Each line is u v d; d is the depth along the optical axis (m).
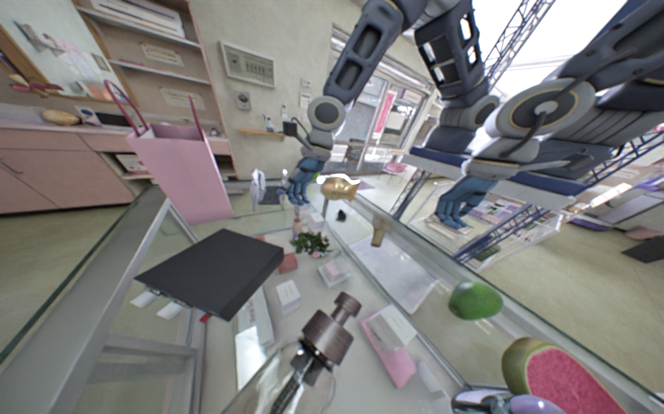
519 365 0.161
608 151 0.321
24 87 0.952
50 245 0.972
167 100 1.306
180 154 0.242
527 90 0.162
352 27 1.576
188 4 0.965
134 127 0.224
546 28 1.388
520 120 0.171
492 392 0.145
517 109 0.169
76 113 1.140
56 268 0.865
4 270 0.818
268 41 1.365
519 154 0.187
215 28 1.190
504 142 0.189
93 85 1.090
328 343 0.139
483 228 2.104
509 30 1.487
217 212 0.333
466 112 0.439
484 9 1.309
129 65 1.018
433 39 0.301
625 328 1.097
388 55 1.946
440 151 0.510
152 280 0.179
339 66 0.246
